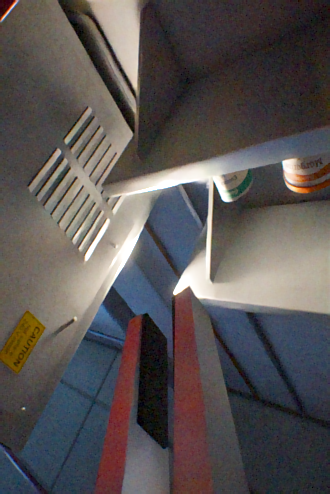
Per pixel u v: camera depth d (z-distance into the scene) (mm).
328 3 578
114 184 752
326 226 784
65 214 820
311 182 524
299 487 1633
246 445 1892
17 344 741
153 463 92
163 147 692
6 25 725
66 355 828
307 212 843
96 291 887
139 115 711
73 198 839
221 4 666
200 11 696
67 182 828
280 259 808
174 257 1418
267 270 813
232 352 1758
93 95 882
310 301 699
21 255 748
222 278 887
